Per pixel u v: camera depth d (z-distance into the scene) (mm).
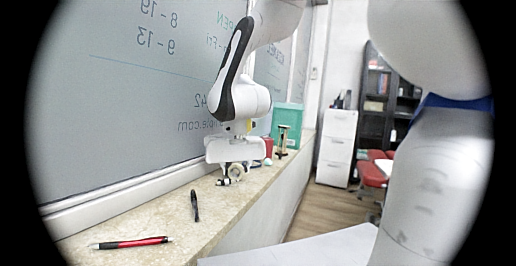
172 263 301
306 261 330
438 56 107
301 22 2032
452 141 160
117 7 367
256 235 788
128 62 414
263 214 843
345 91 2841
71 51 303
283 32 451
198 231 395
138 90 448
